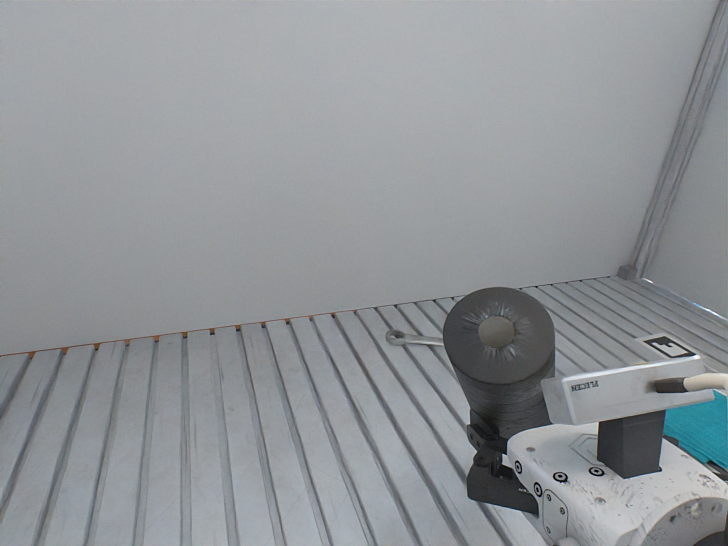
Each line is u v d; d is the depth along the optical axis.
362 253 0.770
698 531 0.219
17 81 0.514
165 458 0.491
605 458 0.261
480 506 0.475
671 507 0.215
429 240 0.808
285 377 0.629
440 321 0.796
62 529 0.412
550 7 0.704
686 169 0.921
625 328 0.815
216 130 0.609
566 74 0.765
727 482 0.341
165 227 0.638
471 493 0.291
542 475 0.264
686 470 0.254
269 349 0.707
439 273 0.848
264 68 0.598
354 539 0.421
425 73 0.678
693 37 0.827
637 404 0.241
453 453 0.524
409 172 0.737
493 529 0.440
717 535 0.204
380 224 0.759
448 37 0.667
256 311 0.745
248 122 0.619
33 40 0.504
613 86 0.810
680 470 0.253
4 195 0.555
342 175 0.699
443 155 0.746
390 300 0.834
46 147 0.549
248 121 0.618
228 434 0.528
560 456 0.276
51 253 0.600
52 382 0.606
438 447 0.531
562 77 0.764
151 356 0.654
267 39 0.585
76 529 0.413
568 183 0.868
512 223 0.860
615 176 0.903
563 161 0.841
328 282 0.770
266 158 0.647
